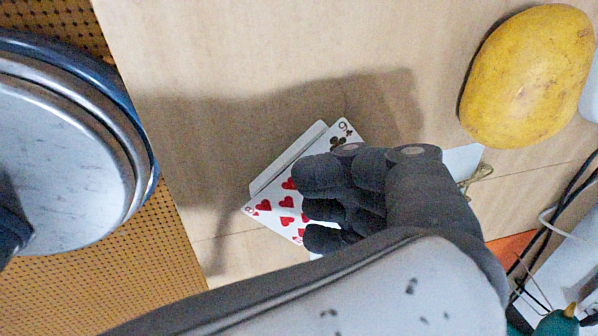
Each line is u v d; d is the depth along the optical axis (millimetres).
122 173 670
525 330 408
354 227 158
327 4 168
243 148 212
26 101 531
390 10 180
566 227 444
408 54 201
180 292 1416
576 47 161
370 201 130
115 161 648
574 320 349
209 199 232
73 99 605
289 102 199
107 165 645
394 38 191
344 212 160
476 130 207
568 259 502
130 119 735
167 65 166
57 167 618
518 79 175
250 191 224
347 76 199
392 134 241
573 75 166
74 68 640
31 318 1254
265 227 269
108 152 631
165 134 190
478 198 333
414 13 185
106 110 645
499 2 196
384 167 99
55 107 554
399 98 221
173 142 195
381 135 239
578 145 321
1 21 659
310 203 162
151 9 148
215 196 232
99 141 612
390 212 73
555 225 429
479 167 283
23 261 1065
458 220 57
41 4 658
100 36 721
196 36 161
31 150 584
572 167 345
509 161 306
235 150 211
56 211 680
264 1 159
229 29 163
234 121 197
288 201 227
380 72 204
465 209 61
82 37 713
